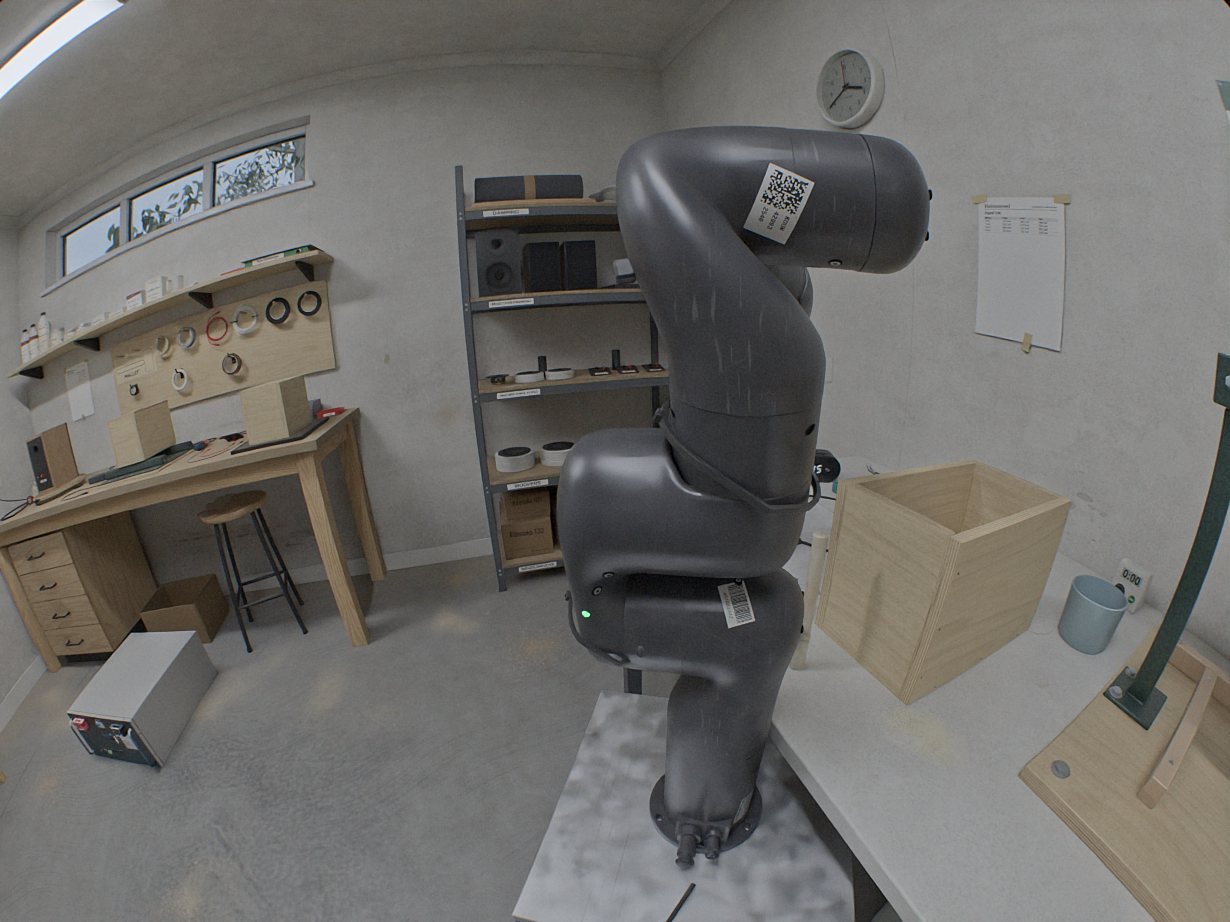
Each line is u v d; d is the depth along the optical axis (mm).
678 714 387
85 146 771
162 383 1637
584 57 1604
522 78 1608
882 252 205
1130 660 368
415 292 1916
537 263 1760
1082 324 537
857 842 304
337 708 1448
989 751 345
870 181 179
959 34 468
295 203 1570
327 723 1378
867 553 466
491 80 1577
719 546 270
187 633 1432
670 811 448
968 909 214
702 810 412
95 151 864
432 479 2273
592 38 1444
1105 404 531
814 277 1249
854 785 350
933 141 695
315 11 822
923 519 392
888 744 384
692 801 412
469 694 1547
